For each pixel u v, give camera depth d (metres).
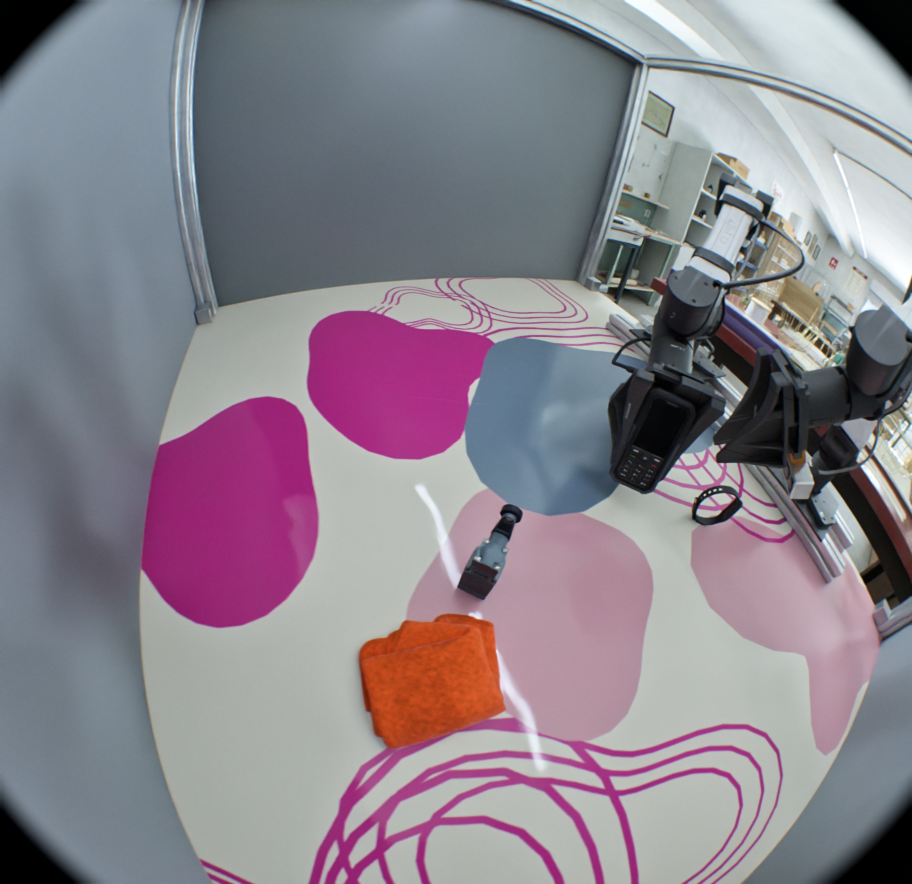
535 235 0.853
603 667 0.282
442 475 0.426
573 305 0.864
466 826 0.168
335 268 0.733
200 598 0.272
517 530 0.386
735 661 0.276
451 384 0.551
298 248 0.658
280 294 0.721
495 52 0.423
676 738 0.221
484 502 0.407
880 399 0.143
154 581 0.268
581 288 0.981
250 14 0.191
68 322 0.183
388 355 0.586
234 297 0.671
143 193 0.292
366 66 0.392
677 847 0.121
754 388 0.268
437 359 0.594
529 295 0.861
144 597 0.252
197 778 0.146
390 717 0.218
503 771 0.209
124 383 0.305
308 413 0.469
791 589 0.342
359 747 0.212
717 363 1.767
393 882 0.115
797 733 0.182
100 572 0.197
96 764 0.069
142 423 0.347
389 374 0.550
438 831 0.163
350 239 0.694
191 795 0.130
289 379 0.514
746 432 0.262
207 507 0.344
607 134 0.645
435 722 0.217
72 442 0.193
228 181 0.474
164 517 0.321
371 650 0.268
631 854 0.129
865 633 0.259
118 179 0.212
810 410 0.208
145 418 0.357
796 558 0.382
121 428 0.291
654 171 2.428
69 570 0.152
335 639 0.278
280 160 0.492
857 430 0.305
